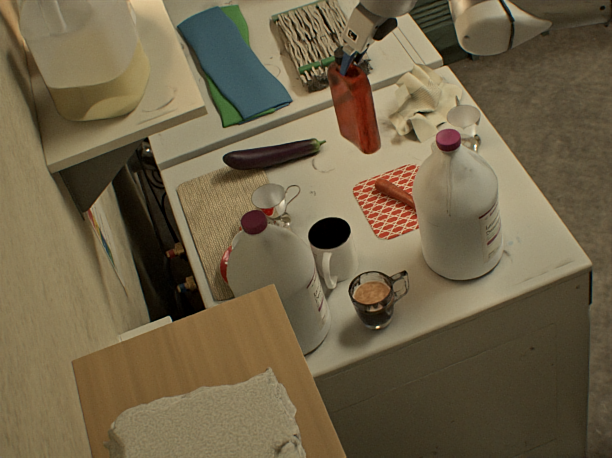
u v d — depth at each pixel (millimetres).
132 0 1808
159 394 1103
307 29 2487
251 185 2191
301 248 1754
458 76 3846
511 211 2003
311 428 1037
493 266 1903
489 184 1782
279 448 937
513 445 2232
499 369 2006
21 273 1069
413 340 1854
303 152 2204
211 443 954
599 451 2687
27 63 1743
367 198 2101
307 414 1049
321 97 2352
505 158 2105
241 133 2328
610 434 2714
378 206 2080
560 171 3412
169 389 1105
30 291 1081
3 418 789
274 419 960
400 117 2229
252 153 2191
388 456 2092
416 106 2242
